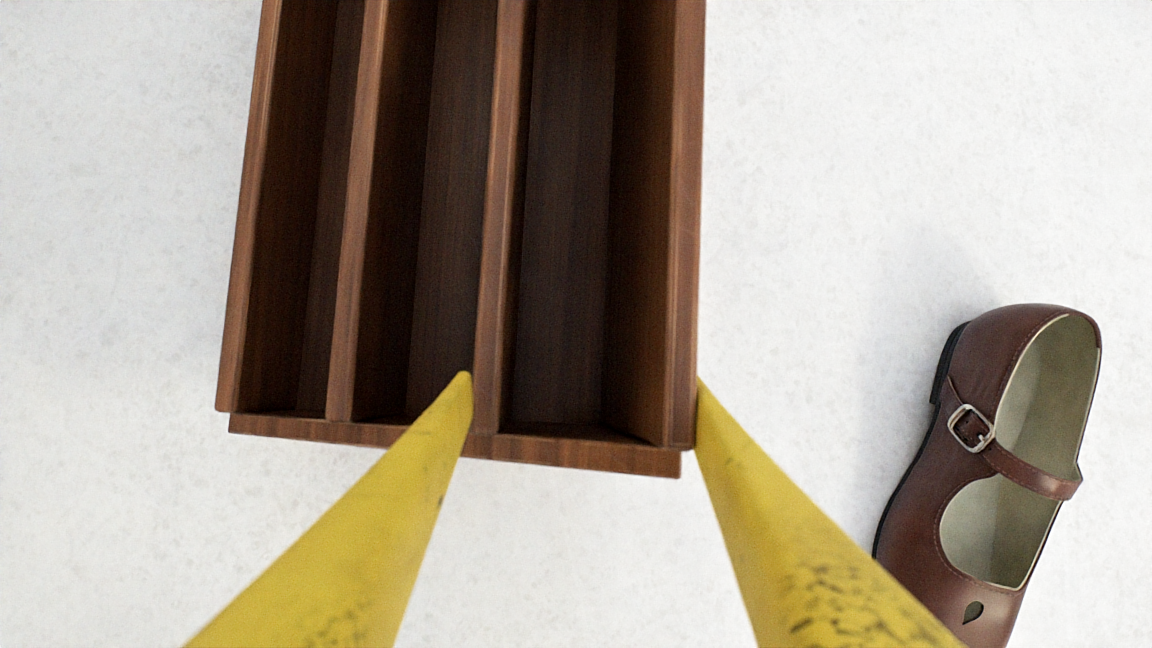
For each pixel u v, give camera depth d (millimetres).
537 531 313
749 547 110
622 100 288
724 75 347
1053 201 350
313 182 306
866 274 339
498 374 187
